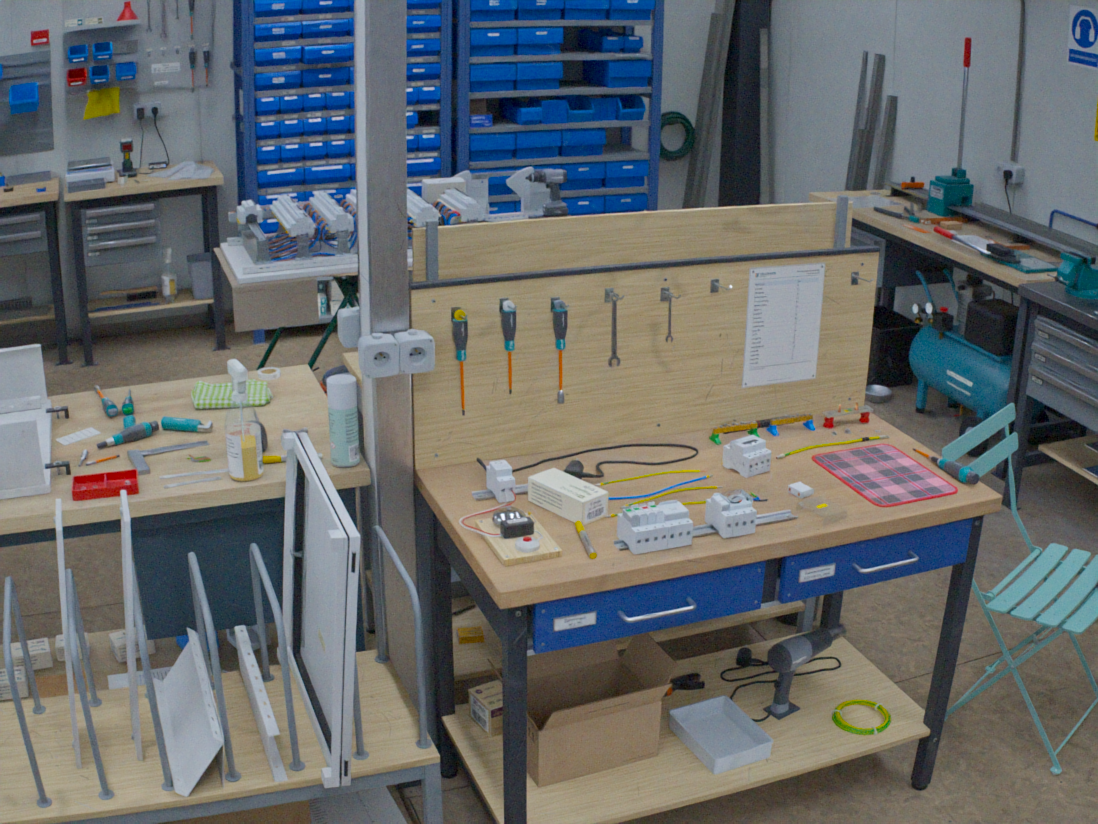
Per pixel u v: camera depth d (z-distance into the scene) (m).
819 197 5.801
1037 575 3.262
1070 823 2.900
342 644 2.312
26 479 2.613
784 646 2.992
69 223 6.129
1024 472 4.962
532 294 2.781
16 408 3.030
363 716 2.665
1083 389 4.150
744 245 3.036
